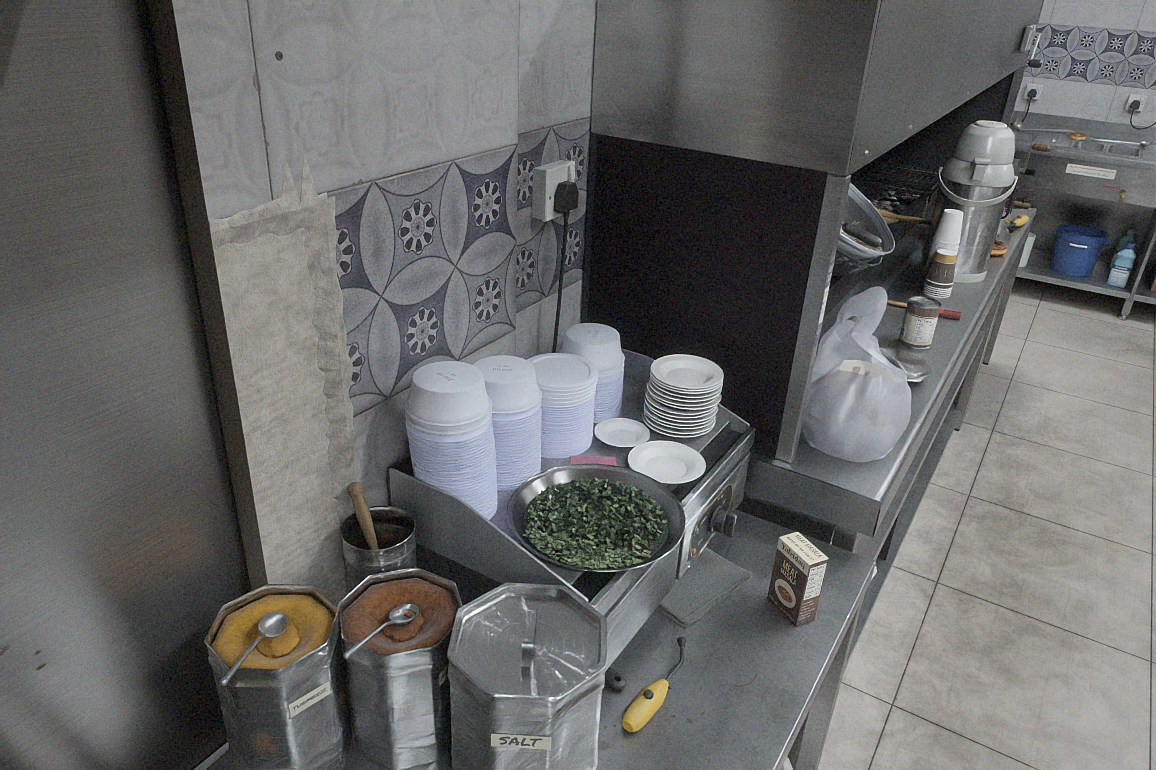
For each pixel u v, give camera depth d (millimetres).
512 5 1137
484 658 937
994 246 2660
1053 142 4813
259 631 956
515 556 1085
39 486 800
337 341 1034
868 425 1478
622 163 1460
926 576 2727
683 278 1482
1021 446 3506
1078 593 2687
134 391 857
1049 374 4151
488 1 1094
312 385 1032
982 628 2523
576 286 1593
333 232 977
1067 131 5031
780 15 1230
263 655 956
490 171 1200
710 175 1382
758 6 1242
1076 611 2610
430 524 1155
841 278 2104
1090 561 2837
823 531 1529
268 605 1002
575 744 944
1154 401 3939
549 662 936
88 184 759
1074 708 2264
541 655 945
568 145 1429
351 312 1041
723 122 1337
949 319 2166
